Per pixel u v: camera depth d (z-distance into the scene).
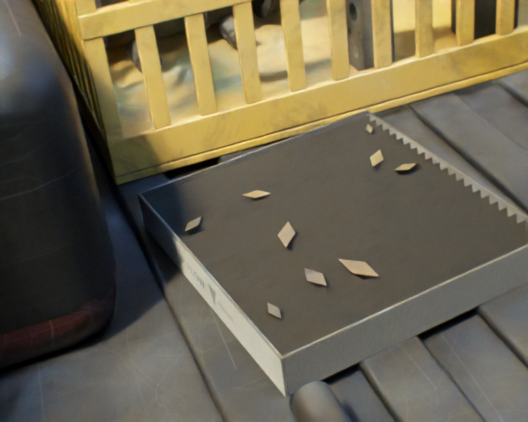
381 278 0.603
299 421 0.526
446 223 0.637
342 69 0.796
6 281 0.572
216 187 0.706
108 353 0.620
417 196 0.678
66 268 0.584
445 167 0.696
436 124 0.804
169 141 0.771
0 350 0.596
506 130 0.798
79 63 0.781
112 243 0.723
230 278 0.617
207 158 0.792
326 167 0.712
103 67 0.722
